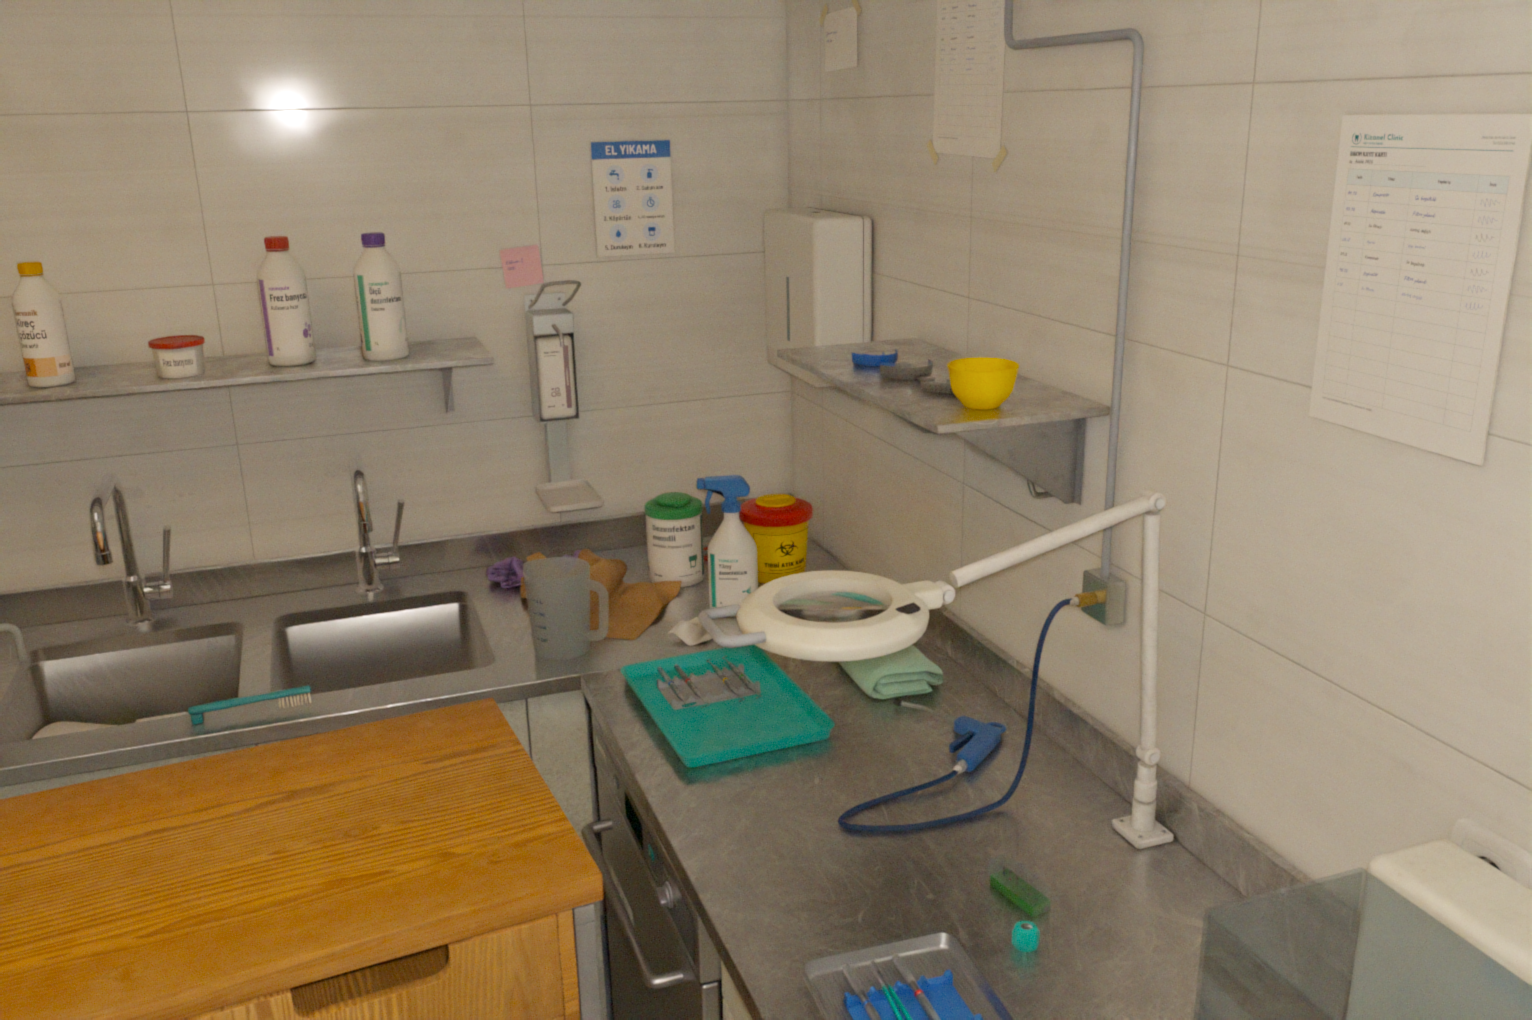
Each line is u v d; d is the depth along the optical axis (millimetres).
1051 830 1617
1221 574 1474
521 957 1381
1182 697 1572
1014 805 1677
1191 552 1521
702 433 2708
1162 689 1609
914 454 2209
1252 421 1393
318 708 1994
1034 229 1760
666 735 1837
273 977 1266
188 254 2276
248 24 2207
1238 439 1418
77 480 2317
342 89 2286
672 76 2478
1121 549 1657
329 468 2464
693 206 2564
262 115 2254
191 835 1490
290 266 2192
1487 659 1142
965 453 2031
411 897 1364
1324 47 1233
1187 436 1502
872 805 1684
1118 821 1612
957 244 1972
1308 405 1311
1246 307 1380
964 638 2069
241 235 2296
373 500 2510
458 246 2430
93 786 1605
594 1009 1444
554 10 2371
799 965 1373
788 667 2105
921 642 2192
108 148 2187
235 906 1354
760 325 2685
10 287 2196
